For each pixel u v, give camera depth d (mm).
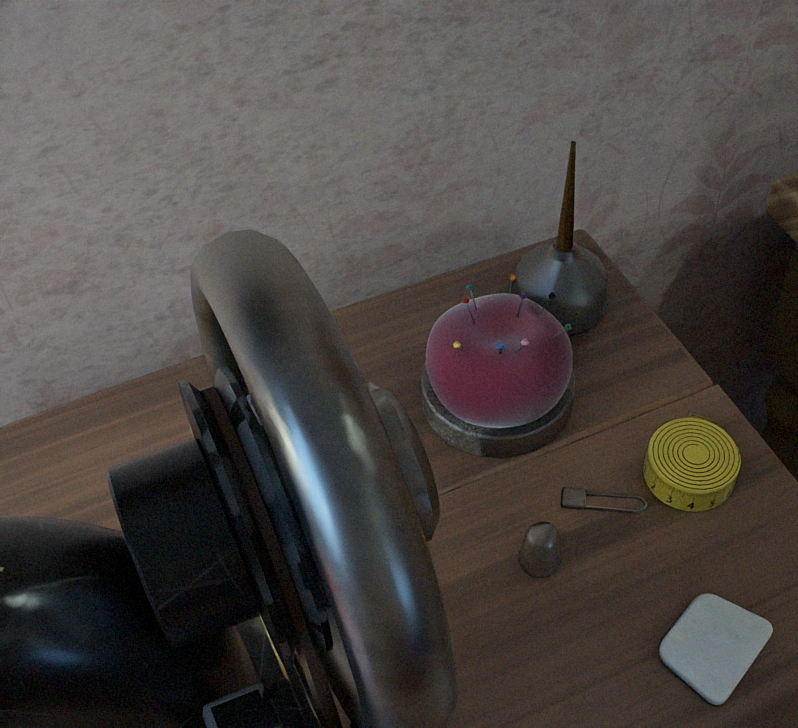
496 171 592
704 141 649
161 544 242
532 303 488
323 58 490
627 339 536
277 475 237
